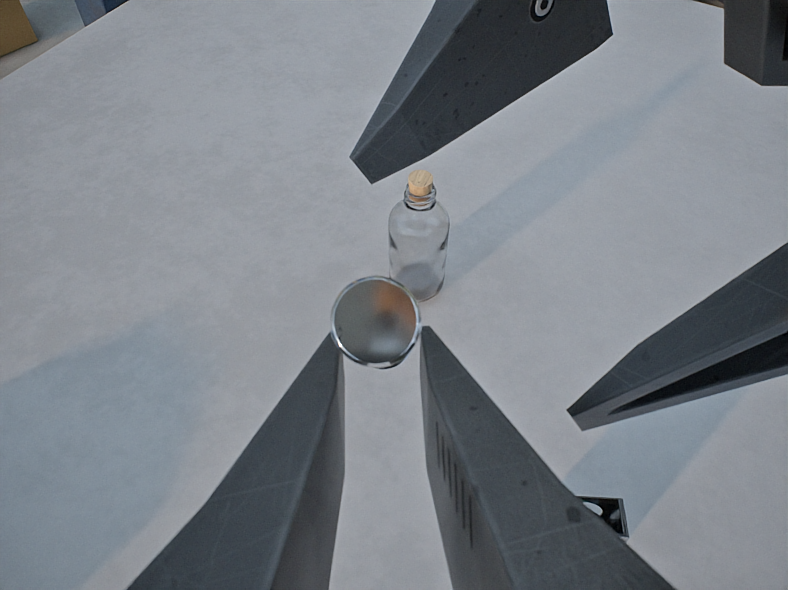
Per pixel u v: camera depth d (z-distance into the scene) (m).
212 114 0.595
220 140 0.573
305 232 0.508
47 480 0.385
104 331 0.450
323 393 0.087
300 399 0.085
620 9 0.713
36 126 0.583
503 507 0.068
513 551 0.063
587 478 0.389
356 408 0.416
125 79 0.627
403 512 0.376
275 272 0.483
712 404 0.420
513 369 0.435
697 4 0.721
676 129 0.589
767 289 0.096
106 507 0.376
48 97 0.608
